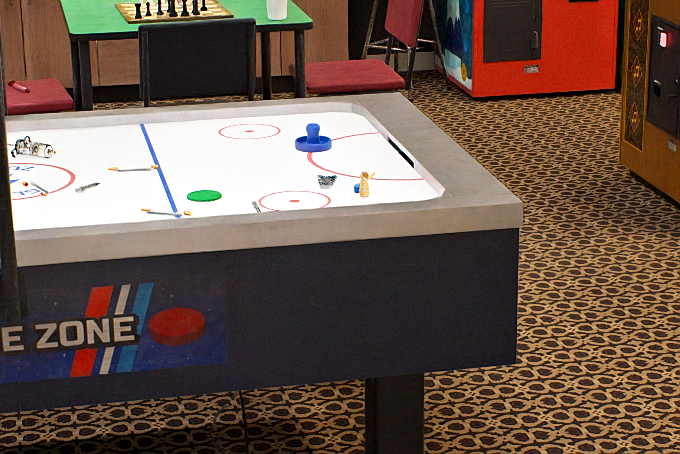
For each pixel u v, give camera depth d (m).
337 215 3.427
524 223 5.947
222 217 3.424
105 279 3.365
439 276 3.523
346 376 3.549
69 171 3.900
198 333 3.445
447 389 4.488
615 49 7.874
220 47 5.462
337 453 4.107
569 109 7.658
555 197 6.263
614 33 7.848
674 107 5.960
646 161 6.275
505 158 6.825
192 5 6.199
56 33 7.699
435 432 4.219
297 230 3.416
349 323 3.512
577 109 7.656
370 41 8.455
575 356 4.707
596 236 5.787
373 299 3.506
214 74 5.500
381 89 6.284
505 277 3.557
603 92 7.992
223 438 4.202
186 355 3.454
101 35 5.746
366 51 8.005
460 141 7.109
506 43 7.747
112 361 3.423
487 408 4.361
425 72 8.501
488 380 4.545
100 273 3.359
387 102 4.428
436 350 3.575
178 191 3.722
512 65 7.792
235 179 3.813
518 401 4.403
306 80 6.284
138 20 5.904
